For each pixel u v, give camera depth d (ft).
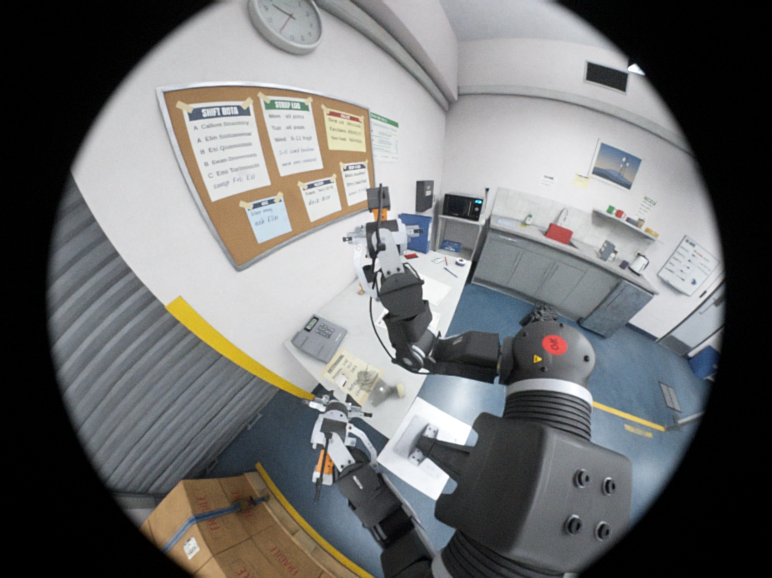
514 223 4.862
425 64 1.826
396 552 0.209
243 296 1.598
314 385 3.478
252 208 1.316
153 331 1.102
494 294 6.141
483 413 0.534
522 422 0.287
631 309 2.354
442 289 3.030
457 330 4.973
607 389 2.252
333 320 2.607
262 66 0.551
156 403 1.042
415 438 1.811
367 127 2.013
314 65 0.874
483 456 0.335
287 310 2.268
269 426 2.896
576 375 0.300
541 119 2.481
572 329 0.421
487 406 3.105
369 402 1.621
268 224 1.549
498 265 5.444
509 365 0.517
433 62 1.731
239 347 1.686
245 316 1.684
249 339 1.803
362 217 2.988
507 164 4.221
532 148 3.315
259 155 1.107
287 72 0.756
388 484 0.561
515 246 4.634
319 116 1.353
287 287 2.146
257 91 0.692
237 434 2.538
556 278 4.179
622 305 2.599
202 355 1.863
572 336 0.395
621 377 2.243
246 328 1.732
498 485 0.199
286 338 2.398
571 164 2.763
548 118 2.316
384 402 1.615
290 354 2.566
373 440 2.829
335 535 1.254
